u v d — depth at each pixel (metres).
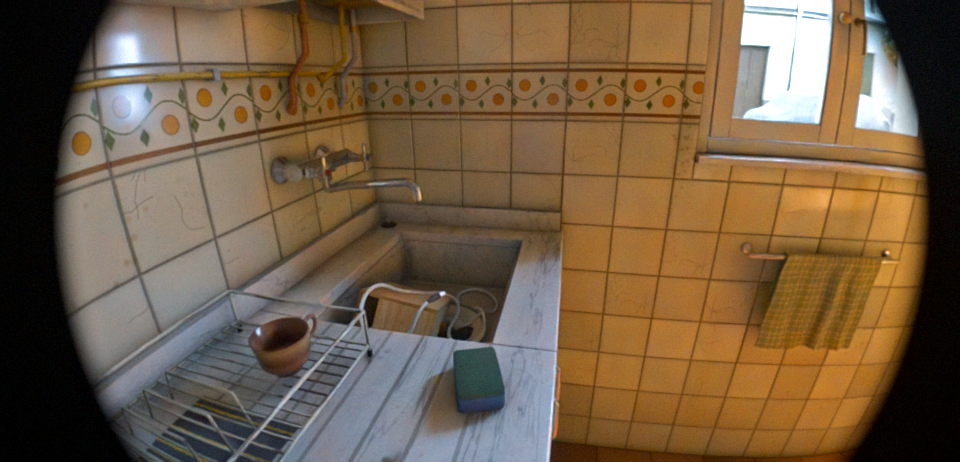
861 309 0.946
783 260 0.982
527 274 0.864
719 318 1.116
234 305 0.639
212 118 0.612
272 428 0.457
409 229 1.140
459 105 1.070
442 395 0.525
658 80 0.946
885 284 0.973
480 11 0.976
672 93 0.949
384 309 0.792
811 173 0.934
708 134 0.997
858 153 0.920
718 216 1.023
